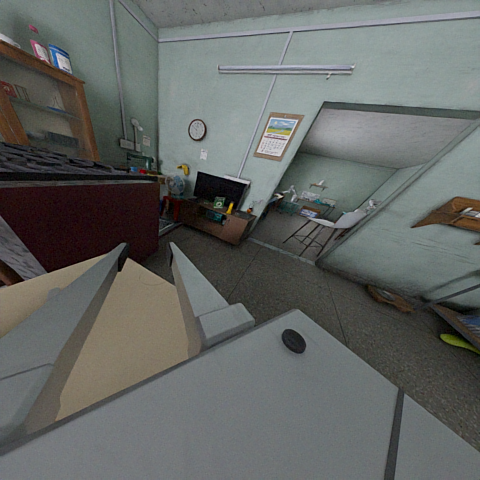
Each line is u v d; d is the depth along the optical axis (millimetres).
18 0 858
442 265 1265
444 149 1034
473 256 1157
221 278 1204
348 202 4663
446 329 1264
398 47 894
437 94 907
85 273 66
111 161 1695
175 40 1379
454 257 1208
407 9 829
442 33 816
